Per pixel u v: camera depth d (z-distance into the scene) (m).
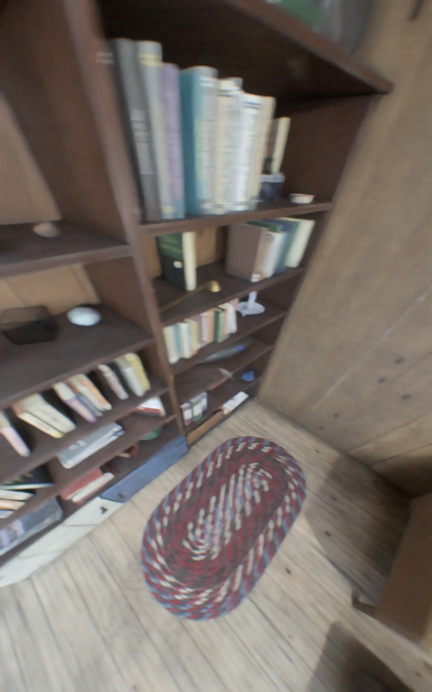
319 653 0.925
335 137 0.625
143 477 1.179
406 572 0.862
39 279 0.553
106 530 1.204
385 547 1.194
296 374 1.409
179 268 0.665
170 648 0.921
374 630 0.977
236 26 0.302
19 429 0.645
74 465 0.807
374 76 0.474
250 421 1.747
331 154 0.652
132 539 1.180
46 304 0.600
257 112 0.416
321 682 0.874
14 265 0.297
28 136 0.385
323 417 1.493
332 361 1.164
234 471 1.452
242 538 1.194
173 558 1.124
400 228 0.689
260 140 0.449
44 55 0.256
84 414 0.622
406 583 0.823
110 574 1.078
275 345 1.305
